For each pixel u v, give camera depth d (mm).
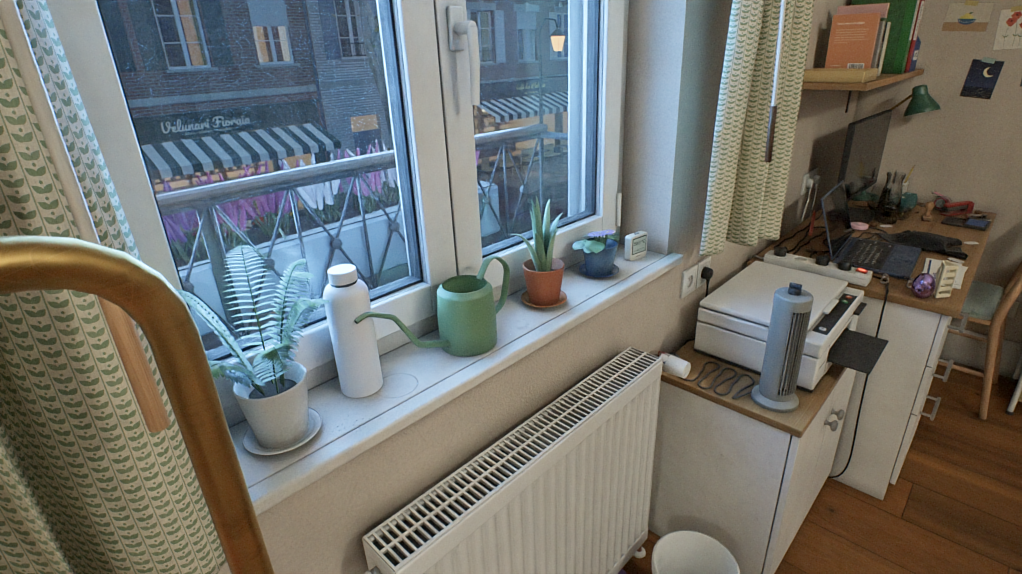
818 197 2401
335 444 779
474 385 937
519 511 980
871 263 1754
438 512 876
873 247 1888
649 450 1370
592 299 1196
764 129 1241
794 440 1269
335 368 938
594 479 1173
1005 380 2371
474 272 1109
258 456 760
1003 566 1538
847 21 1778
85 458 435
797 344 1273
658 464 1601
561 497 1084
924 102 2180
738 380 1440
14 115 334
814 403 1336
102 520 463
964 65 2192
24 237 174
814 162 2222
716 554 1358
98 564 493
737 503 1441
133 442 443
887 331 1618
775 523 1377
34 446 445
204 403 234
